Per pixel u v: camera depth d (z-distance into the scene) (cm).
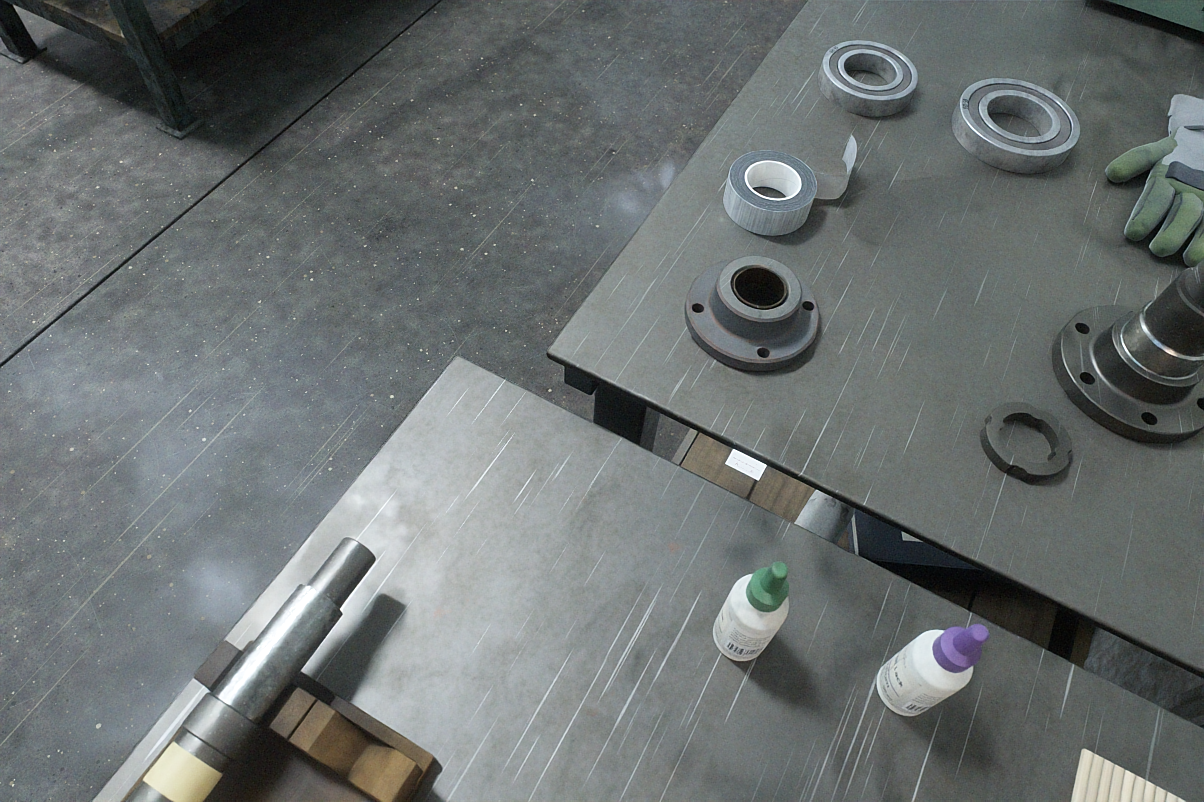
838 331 70.8
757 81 88.7
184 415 160.9
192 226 187.3
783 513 133.5
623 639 51.4
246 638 50.1
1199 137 84.0
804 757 48.3
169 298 176.0
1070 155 85.0
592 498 56.5
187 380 165.2
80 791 125.0
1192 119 86.0
